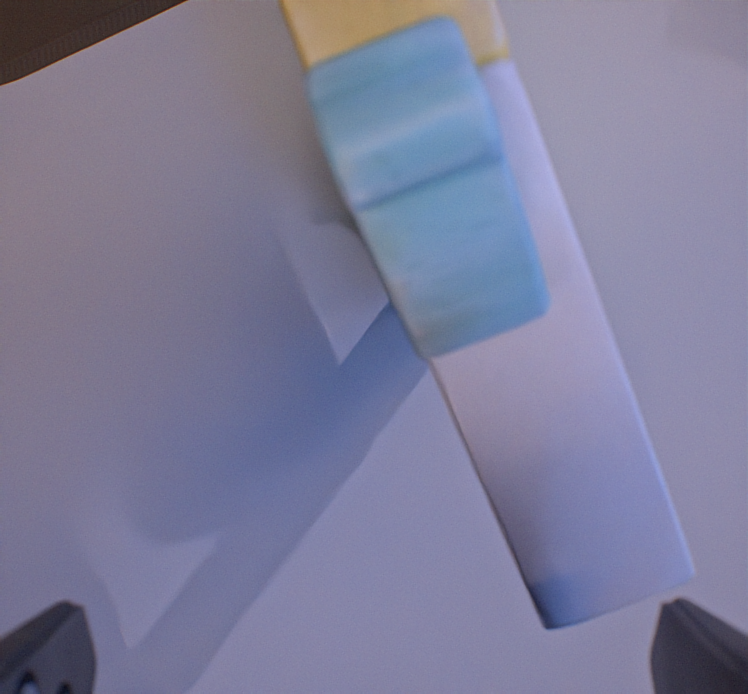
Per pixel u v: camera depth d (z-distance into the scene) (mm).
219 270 352
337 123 125
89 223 349
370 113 125
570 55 338
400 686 381
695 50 338
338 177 126
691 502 367
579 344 159
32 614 375
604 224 349
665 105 341
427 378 359
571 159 345
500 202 134
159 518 368
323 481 366
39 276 352
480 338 149
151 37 337
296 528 369
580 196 347
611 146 344
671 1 335
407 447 364
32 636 134
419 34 127
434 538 370
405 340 356
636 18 336
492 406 162
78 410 361
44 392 360
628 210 348
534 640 377
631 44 338
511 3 335
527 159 148
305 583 373
